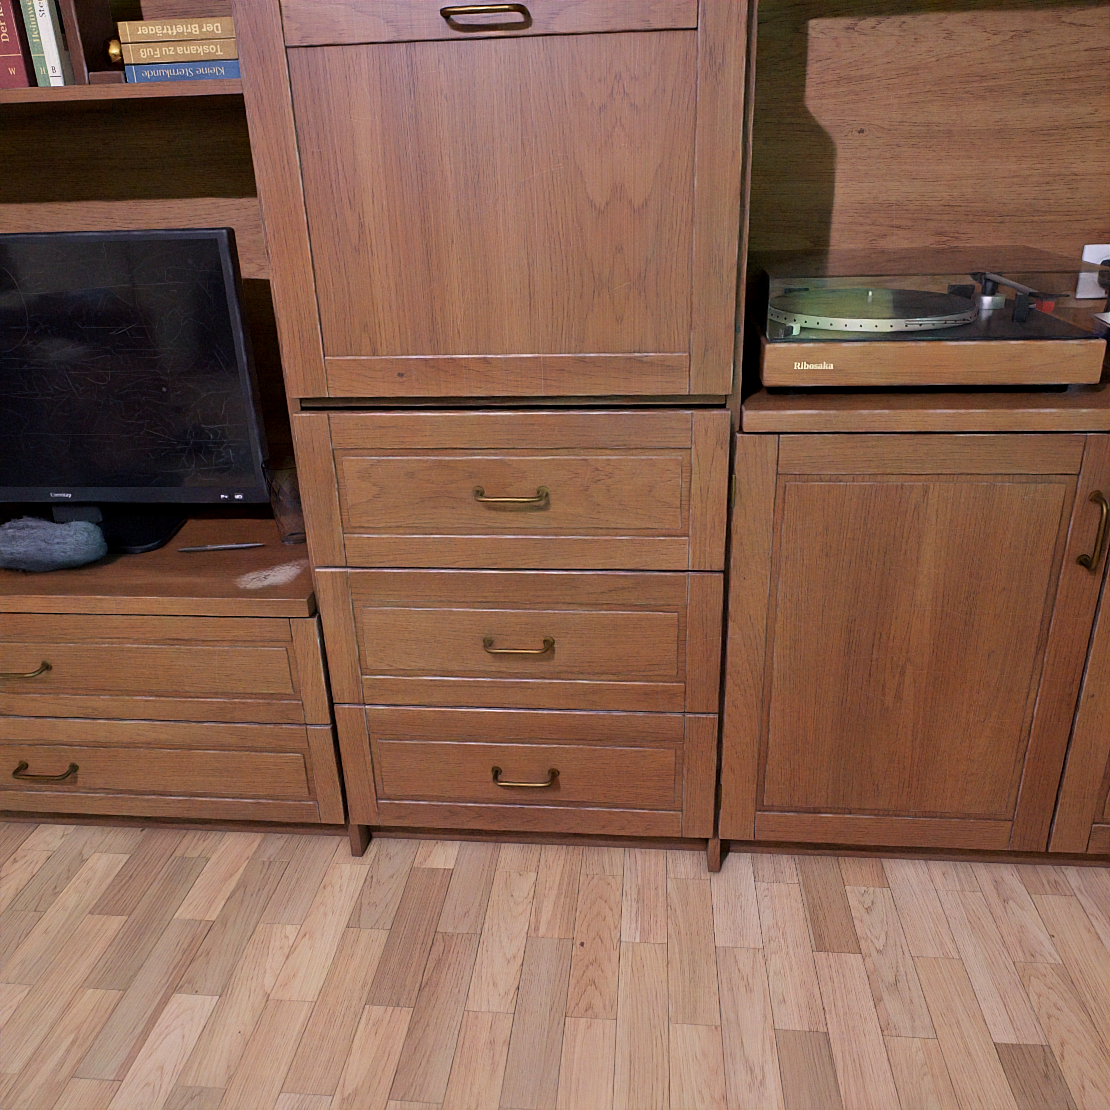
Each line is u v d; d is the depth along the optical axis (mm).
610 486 1293
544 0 1073
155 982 1380
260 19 1109
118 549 1577
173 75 1317
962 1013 1288
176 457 1587
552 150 1138
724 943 1415
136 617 1447
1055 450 1214
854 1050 1241
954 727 1384
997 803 1427
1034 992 1316
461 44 1103
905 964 1368
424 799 1534
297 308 1237
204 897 1537
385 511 1340
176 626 1447
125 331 1511
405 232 1191
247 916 1495
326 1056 1257
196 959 1417
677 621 1362
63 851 1652
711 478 1273
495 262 1195
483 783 1505
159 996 1356
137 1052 1271
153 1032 1300
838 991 1328
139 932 1471
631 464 1278
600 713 1433
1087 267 1535
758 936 1425
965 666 1345
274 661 1455
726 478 1271
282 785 1546
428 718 1467
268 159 1169
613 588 1350
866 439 1233
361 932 1457
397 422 1286
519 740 1472
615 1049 1255
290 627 1429
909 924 1438
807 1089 1191
